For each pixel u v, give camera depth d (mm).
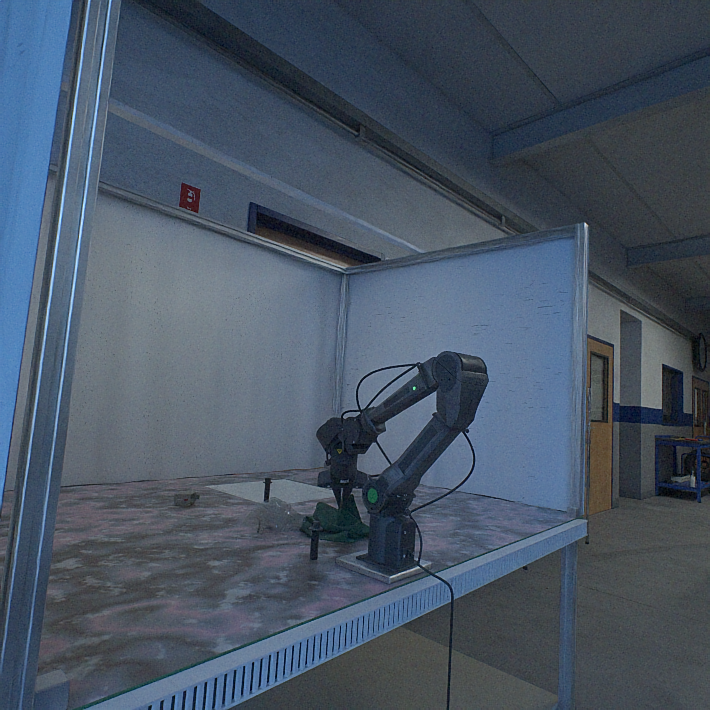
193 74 2287
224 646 594
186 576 813
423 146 3543
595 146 4322
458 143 3872
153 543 977
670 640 2493
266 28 2589
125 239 1618
